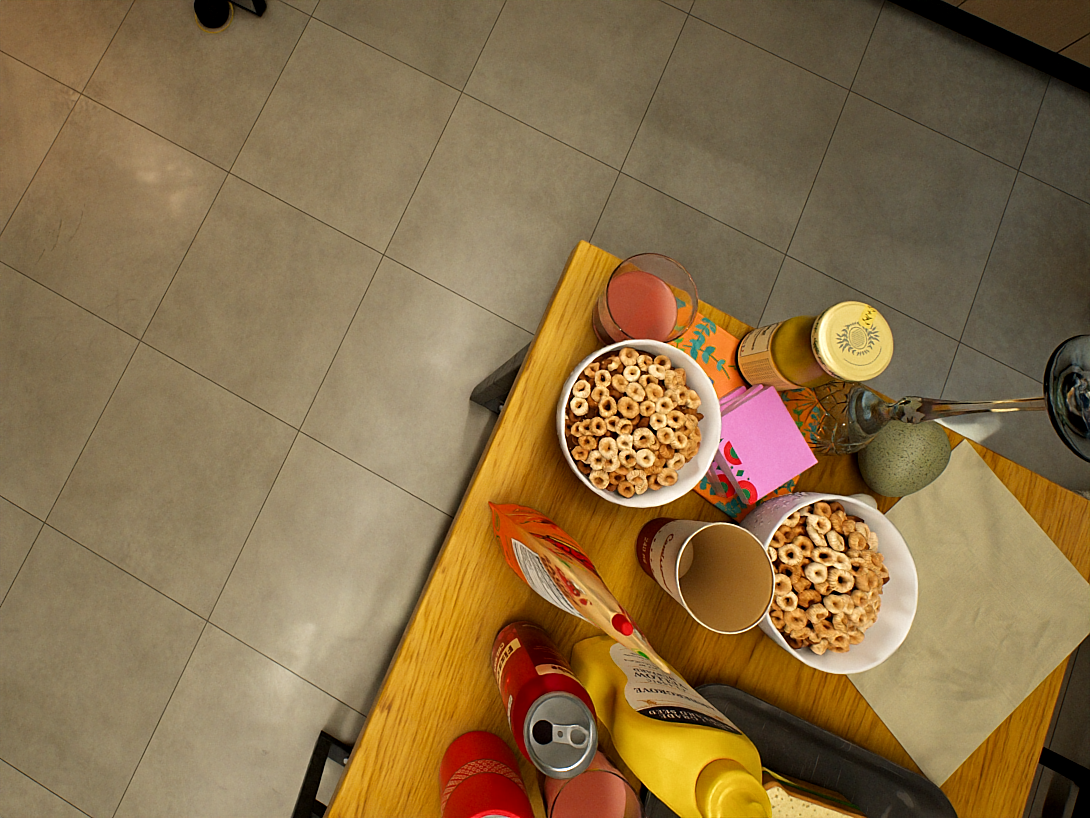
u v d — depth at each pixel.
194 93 1.536
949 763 0.426
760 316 1.436
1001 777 0.425
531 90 1.525
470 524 0.454
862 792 0.422
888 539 0.386
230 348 1.443
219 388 1.430
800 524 0.388
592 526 0.453
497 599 0.446
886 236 1.459
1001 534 0.446
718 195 1.479
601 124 1.509
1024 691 0.432
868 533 0.386
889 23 1.537
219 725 1.326
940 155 1.486
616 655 0.402
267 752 1.317
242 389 1.429
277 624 1.354
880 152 1.489
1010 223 1.459
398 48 1.546
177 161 1.511
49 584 1.373
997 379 1.407
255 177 1.502
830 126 1.500
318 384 1.428
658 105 1.514
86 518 1.392
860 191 1.476
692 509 0.453
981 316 1.429
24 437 1.420
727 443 0.418
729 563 0.400
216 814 1.301
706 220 1.471
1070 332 1.420
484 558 0.451
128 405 1.427
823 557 0.378
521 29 1.548
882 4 1.544
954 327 1.426
